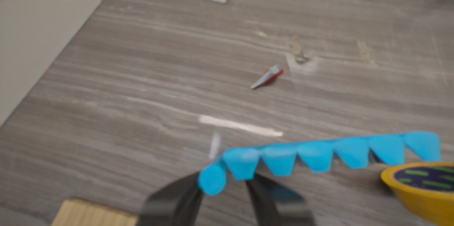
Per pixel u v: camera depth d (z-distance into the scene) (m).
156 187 0.199
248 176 0.082
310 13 0.324
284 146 0.088
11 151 0.219
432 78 0.259
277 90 0.253
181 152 0.216
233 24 0.313
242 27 0.310
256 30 0.306
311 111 0.238
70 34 0.298
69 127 0.232
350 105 0.241
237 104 0.244
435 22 0.310
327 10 0.327
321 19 0.316
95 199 0.195
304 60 0.276
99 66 0.276
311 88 0.254
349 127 0.227
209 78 0.263
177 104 0.245
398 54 0.279
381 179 0.200
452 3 0.331
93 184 0.201
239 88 0.255
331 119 0.233
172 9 0.333
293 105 0.242
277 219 0.055
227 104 0.244
